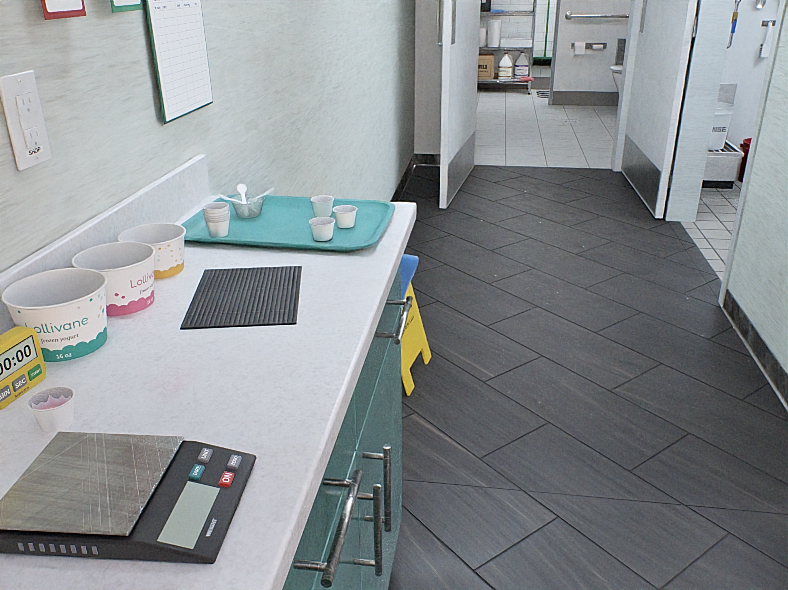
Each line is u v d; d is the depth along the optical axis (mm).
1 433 700
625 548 1748
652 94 4206
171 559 536
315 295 994
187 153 1374
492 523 1831
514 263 3461
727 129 4548
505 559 1719
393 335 1150
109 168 1098
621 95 4879
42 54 923
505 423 2236
